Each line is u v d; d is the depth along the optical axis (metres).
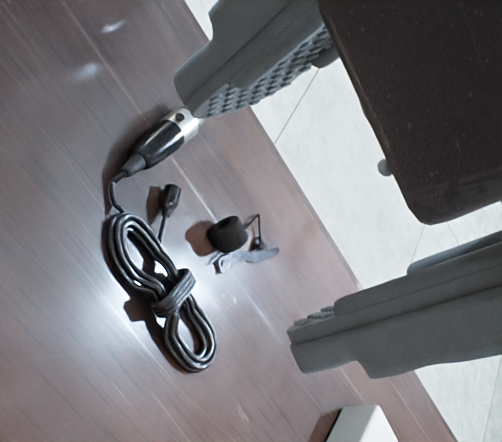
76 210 0.219
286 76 0.188
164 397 0.233
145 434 0.225
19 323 0.199
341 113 2.110
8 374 0.194
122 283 0.228
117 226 0.226
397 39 0.088
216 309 0.258
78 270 0.216
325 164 2.004
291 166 1.883
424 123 0.089
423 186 0.092
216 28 0.165
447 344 0.142
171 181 0.251
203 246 0.258
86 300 0.216
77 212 0.219
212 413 0.248
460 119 0.085
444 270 0.139
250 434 0.260
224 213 0.269
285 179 0.301
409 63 0.088
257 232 0.282
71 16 0.230
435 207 0.092
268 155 0.295
